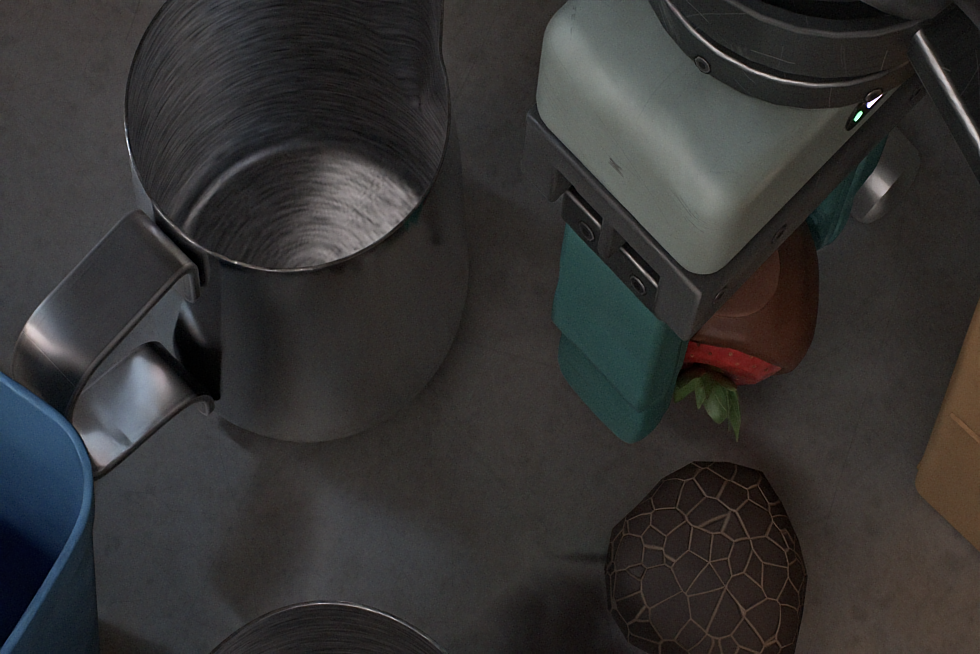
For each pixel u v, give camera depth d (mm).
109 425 516
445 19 600
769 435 555
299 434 540
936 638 535
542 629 534
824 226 537
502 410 556
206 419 555
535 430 555
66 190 579
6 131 585
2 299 567
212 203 577
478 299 568
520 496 548
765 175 412
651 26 419
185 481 548
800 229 530
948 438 516
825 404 558
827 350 564
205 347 519
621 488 549
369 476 549
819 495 549
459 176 515
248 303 492
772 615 514
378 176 580
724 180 408
